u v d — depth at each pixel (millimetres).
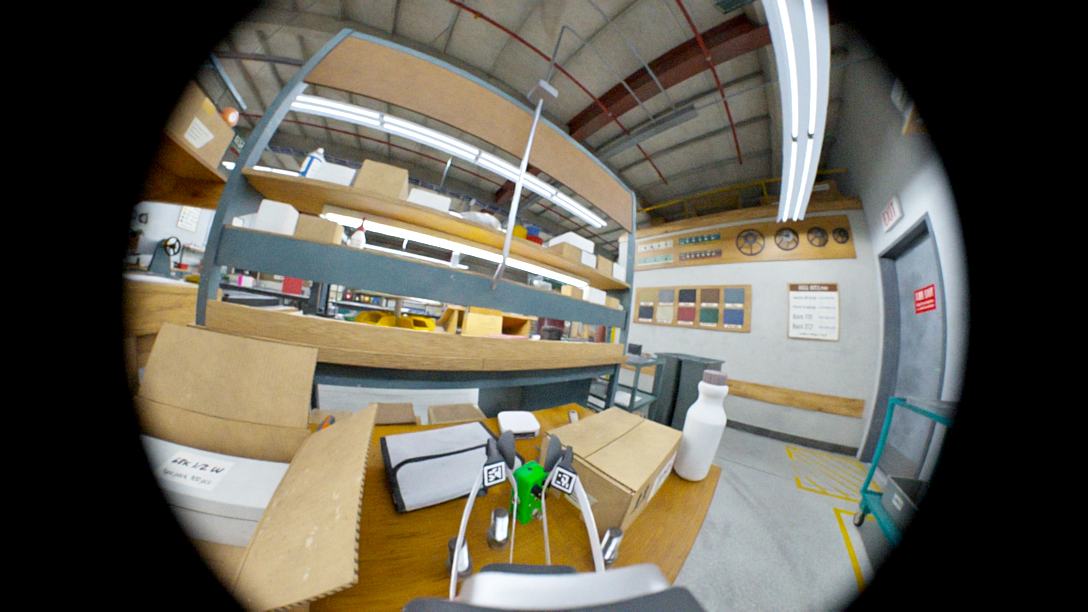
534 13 761
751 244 1684
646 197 3438
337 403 1217
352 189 352
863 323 684
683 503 231
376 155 2508
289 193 285
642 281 3055
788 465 811
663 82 1061
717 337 2049
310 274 318
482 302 618
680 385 1453
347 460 100
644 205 3429
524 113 653
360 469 92
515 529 193
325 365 360
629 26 770
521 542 173
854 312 773
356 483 80
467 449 324
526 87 1614
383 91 333
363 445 118
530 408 969
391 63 312
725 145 1705
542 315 762
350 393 1458
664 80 1038
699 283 2315
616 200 1051
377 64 286
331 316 561
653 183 2944
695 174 2446
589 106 1789
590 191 908
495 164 2197
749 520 515
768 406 1404
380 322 532
